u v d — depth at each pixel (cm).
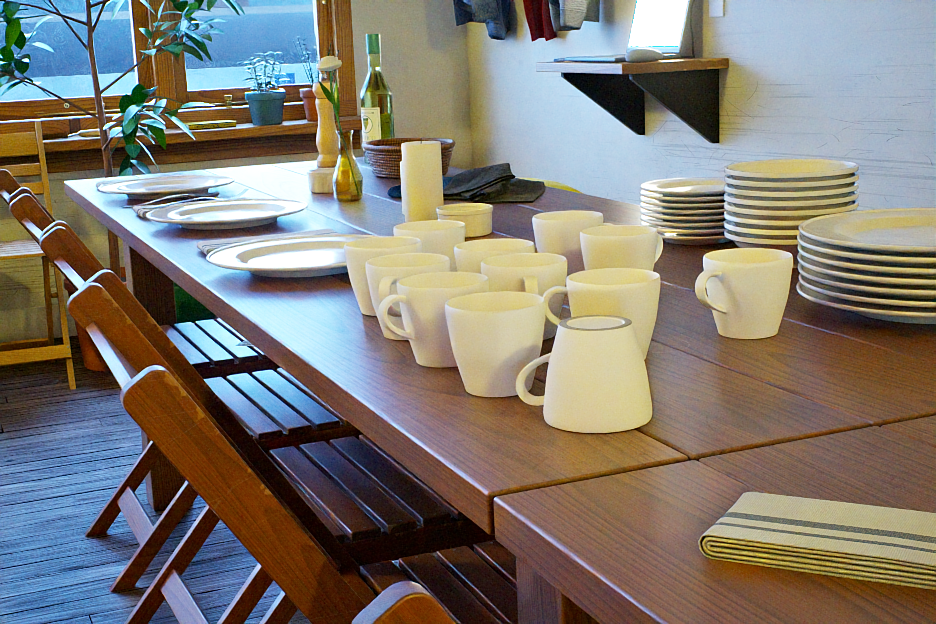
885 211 154.4
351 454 205.6
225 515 111.6
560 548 82.9
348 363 130.6
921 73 309.5
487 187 245.8
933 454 96.7
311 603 115.8
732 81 379.2
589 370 104.6
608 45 441.7
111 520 302.9
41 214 237.8
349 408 121.0
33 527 308.4
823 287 140.6
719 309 132.0
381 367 128.5
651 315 124.5
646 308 123.7
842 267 140.0
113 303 147.1
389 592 63.7
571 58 403.5
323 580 115.8
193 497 273.7
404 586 63.8
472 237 204.1
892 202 323.7
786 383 116.7
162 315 307.9
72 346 489.7
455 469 98.3
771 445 100.3
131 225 233.8
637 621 74.6
